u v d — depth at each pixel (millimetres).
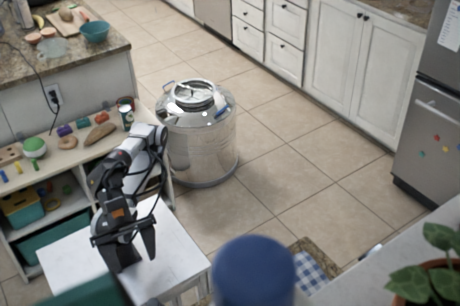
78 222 2258
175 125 2453
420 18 2310
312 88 3215
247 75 3694
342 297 362
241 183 2748
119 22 4547
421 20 2292
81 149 2093
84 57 2109
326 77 3043
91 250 1254
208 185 2719
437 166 2301
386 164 2832
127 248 1180
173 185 2750
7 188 1911
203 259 1219
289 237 2421
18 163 1947
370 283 371
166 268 1201
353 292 365
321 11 2847
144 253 1240
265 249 167
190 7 4294
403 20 2381
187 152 2553
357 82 2814
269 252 166
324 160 2879
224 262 163
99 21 2260
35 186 2305
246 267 161
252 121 3217
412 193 2565
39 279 2270
